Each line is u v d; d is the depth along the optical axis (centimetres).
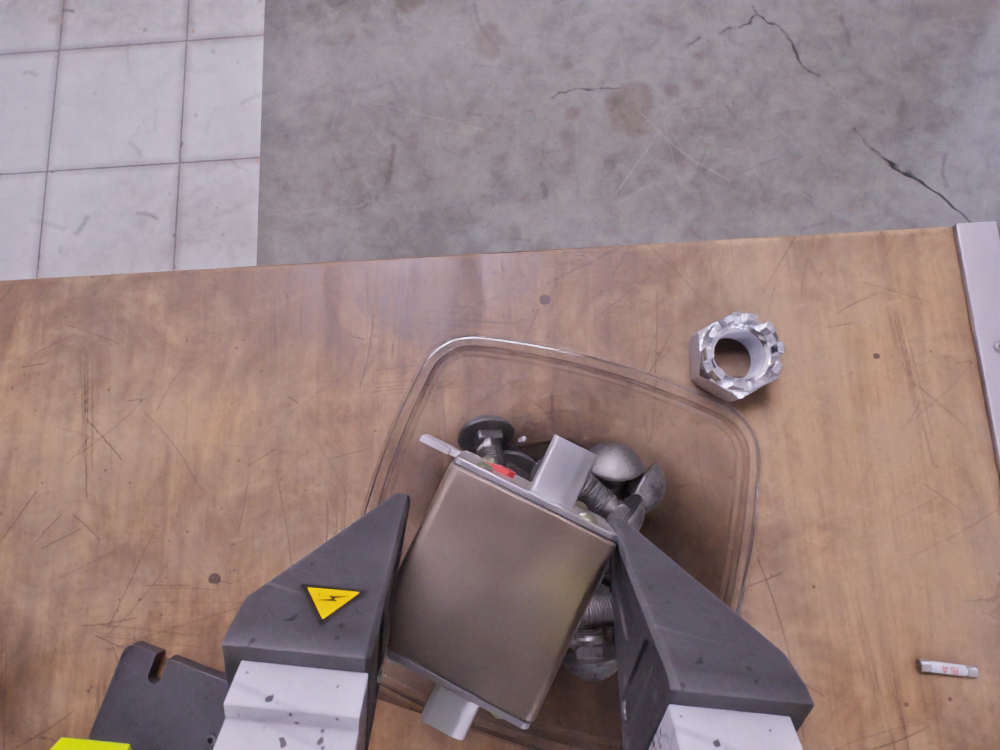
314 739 10.3
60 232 142.3
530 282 40.1
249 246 139.0
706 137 137.5
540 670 14.5
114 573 38.3
